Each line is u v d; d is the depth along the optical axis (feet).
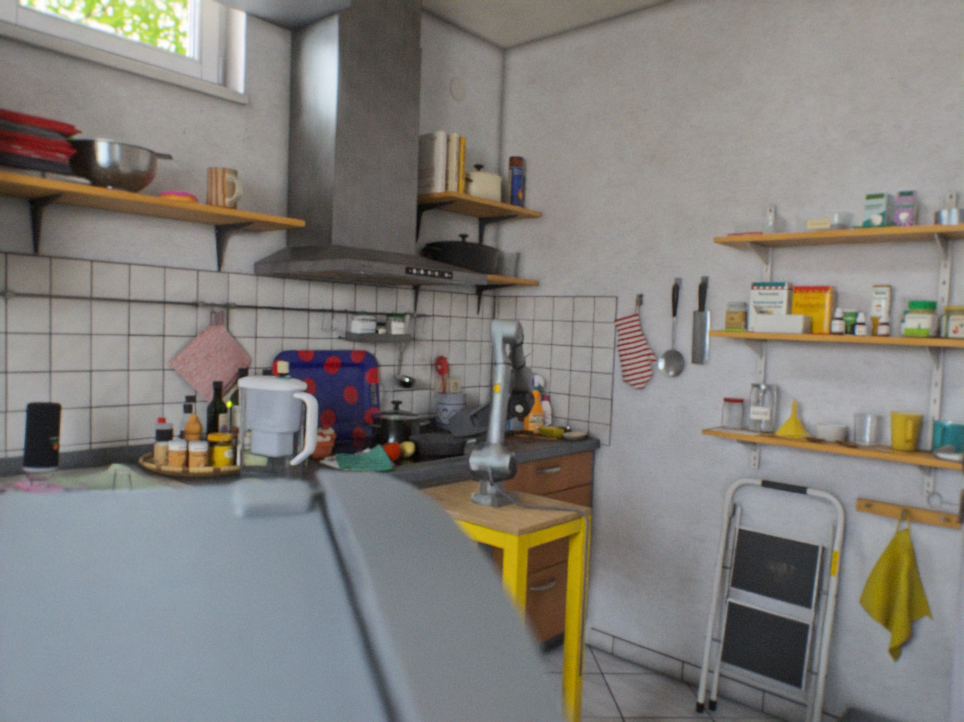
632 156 9.193
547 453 8.707
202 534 1.692
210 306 7.429
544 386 10.169
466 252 9.118
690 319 8.710
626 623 9.377
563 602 9.306
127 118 6.711
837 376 7.622
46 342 6.322
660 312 8.972
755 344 7.947
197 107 7.199
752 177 8.180
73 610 1.235
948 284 6.912
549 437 9.507
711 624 8.170
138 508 1.895
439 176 8.863
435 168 8.894
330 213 7.506
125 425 6.875
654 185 8.995
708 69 8.502
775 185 8.012
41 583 1.351
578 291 9.778
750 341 7.835
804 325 7.260
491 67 10.373
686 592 8.810
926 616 7.118
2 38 5.938
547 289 10.123
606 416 9.499
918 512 7.102
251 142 7.662
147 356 6.986
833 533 7.611
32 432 5.555
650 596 9.138
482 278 8.102
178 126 7.071
